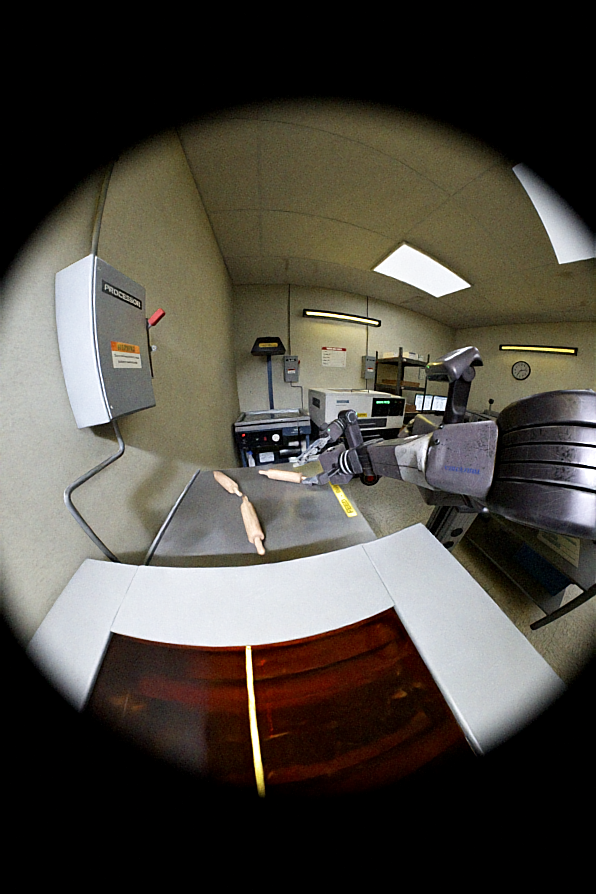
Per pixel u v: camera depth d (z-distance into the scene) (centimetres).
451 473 12.0
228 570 22.3
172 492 57.6
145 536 36.3
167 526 38.7
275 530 42.6
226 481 57.1
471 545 107.7
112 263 15.7
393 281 148.2
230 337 170.4
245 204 48.7
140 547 32.8
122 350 22.1
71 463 16.8
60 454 14.3
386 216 57.8
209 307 96.1
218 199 39.7
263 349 161.2
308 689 11.2
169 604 14.7
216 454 121.1
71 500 15.6
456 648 9.1
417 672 13.8
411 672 15.0
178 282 50.2
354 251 104.9
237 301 168.8
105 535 22.2
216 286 102.1
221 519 44.9
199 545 35.2
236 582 20.6
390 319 222.8
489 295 107.6
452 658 8.3
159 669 12.2
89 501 20.1
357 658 15.4
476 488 9.5
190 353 77.6
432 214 44.5
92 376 16.7
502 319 142.8
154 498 45.4
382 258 107.8
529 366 135.2
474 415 44.5
